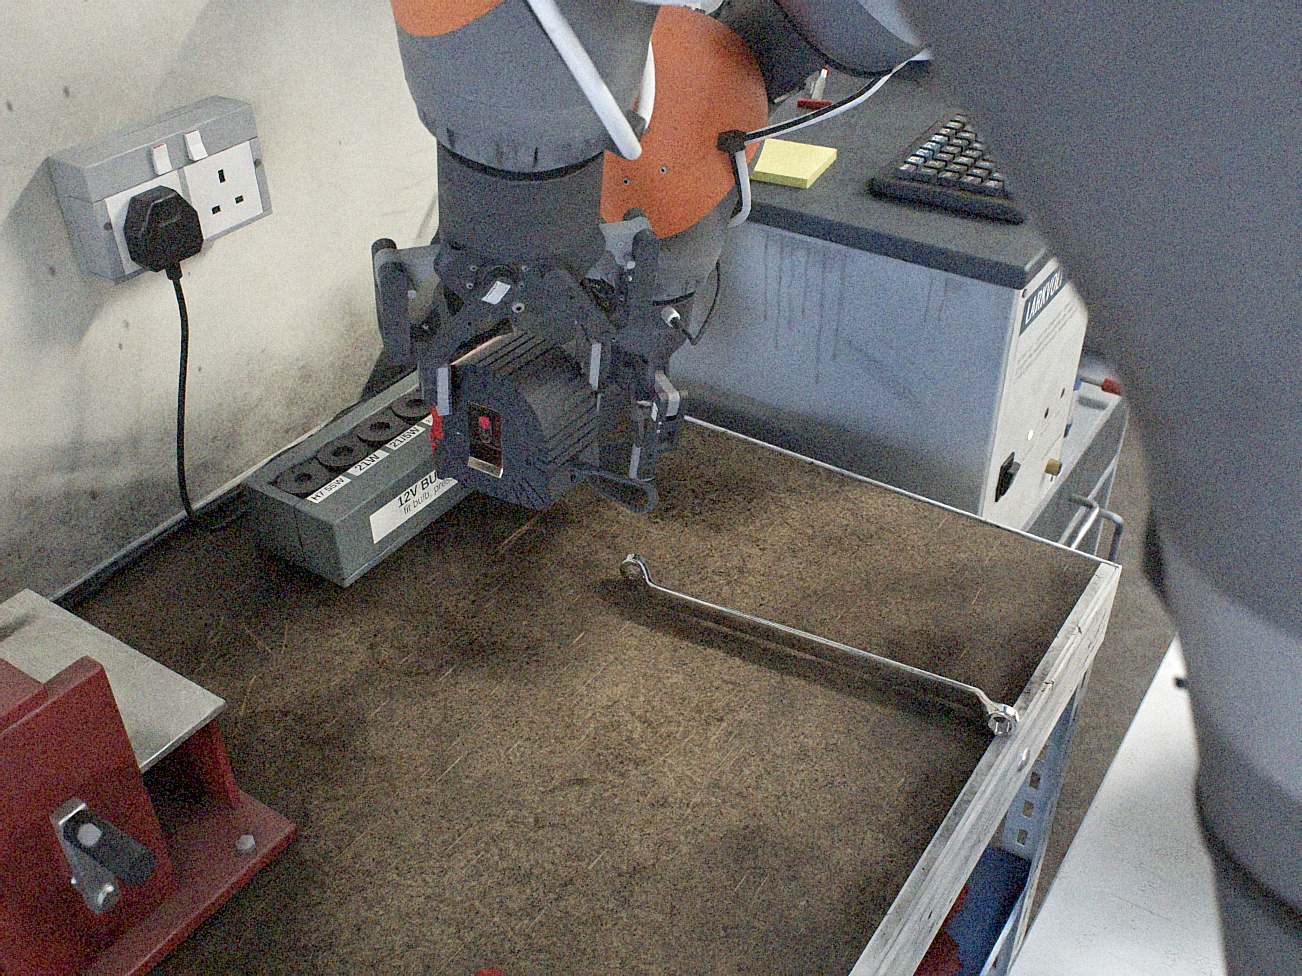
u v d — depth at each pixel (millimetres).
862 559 1013
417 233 1205
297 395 1142
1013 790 903
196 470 1072
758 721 874
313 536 977
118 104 905
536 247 581
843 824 803
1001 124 149
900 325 1088
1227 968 245
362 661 925
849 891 762
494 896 762
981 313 1040
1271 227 129
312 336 1134
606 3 477
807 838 794
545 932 742
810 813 810
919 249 1037
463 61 496
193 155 916
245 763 848
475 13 474
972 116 158
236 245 1032
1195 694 226
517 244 578
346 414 1182
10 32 825
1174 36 117
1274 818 209
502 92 504
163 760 825
